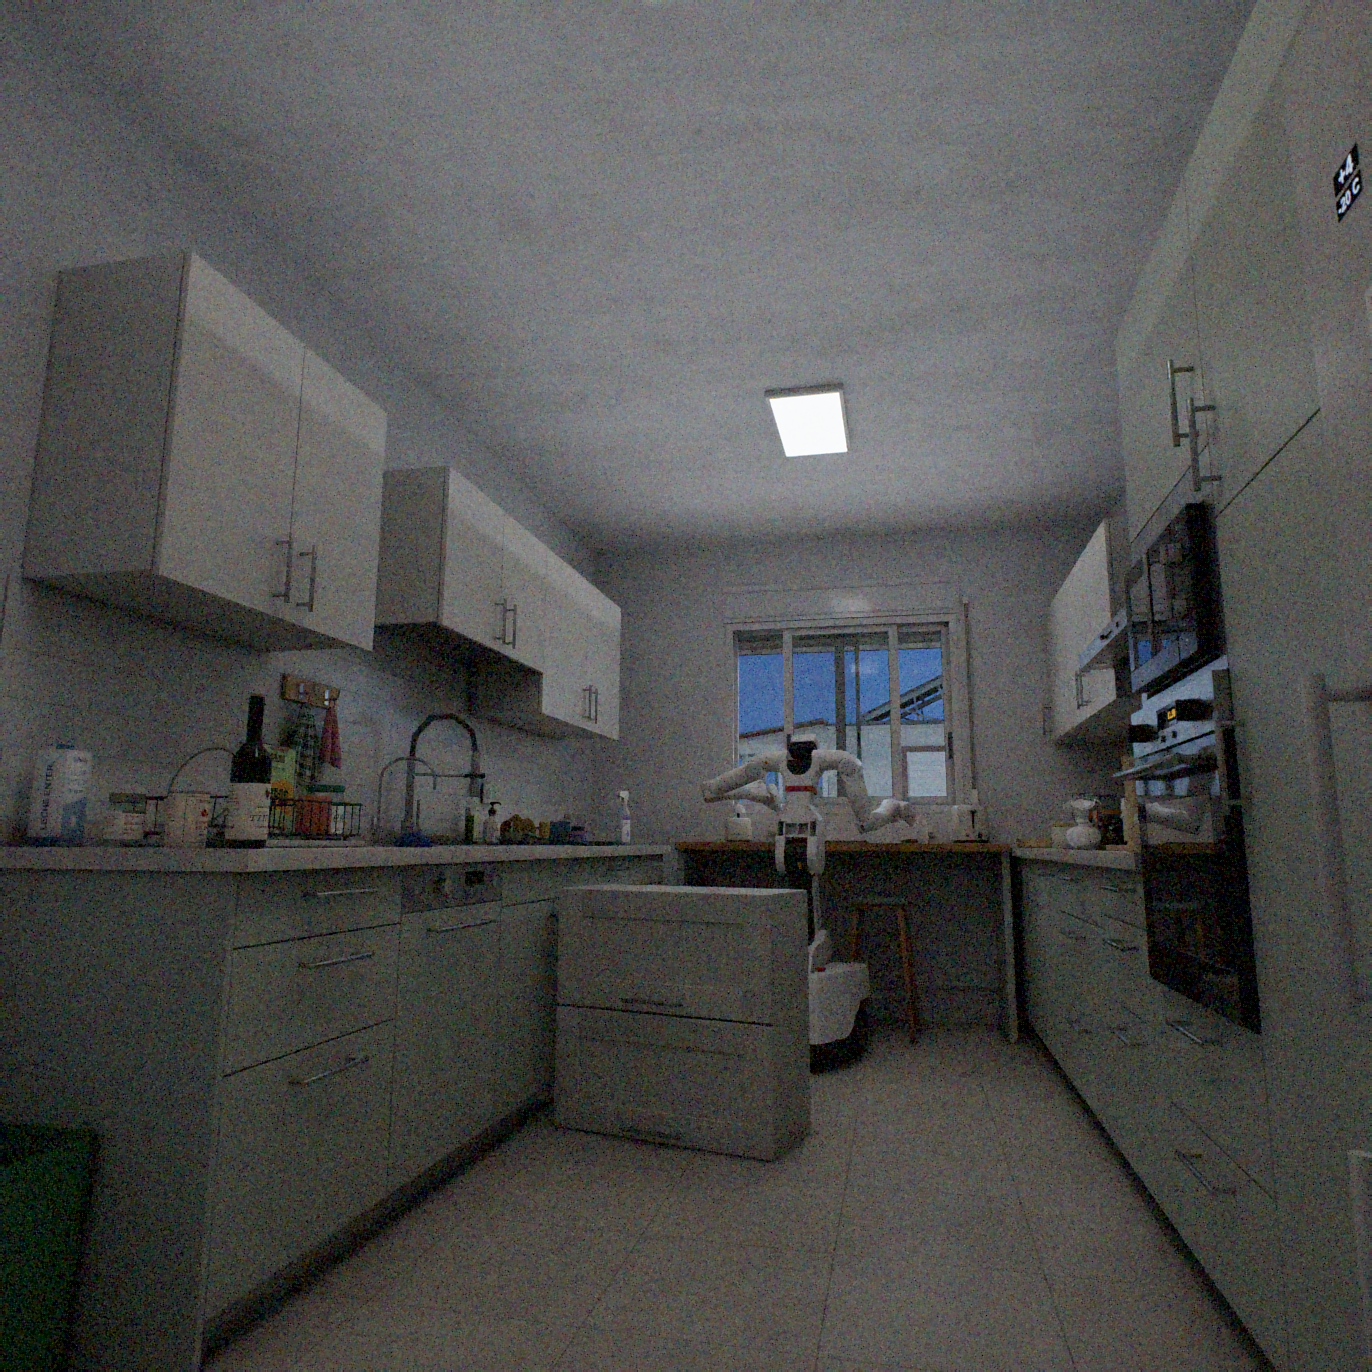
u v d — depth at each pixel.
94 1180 1.689
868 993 4.269
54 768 1.916
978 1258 2.128
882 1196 2.500
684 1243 2.199
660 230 2.737
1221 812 1.538
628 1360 1.700
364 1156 2.114
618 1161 2.762
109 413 1.987
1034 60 2.132
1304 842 1.329
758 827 5.332
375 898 2.192
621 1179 2.615
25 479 1.989
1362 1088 1.179
